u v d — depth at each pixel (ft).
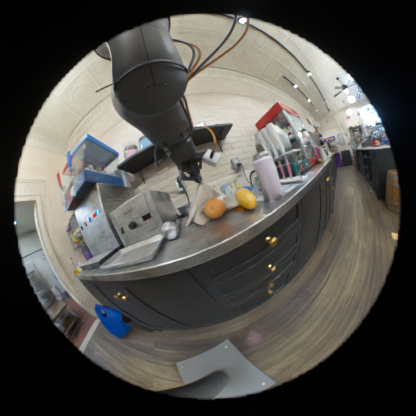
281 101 2.544
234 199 1.134
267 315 0.829
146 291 0.594
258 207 0.726
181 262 0.458
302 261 1.129
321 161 1.197
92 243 0.774
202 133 1.683
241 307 0.908
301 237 0.885
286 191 0.736
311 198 0.897
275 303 1.022
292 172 1.077
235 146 2.383
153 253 0.519
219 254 0.491
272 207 0.592
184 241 0.677
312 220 0.981
